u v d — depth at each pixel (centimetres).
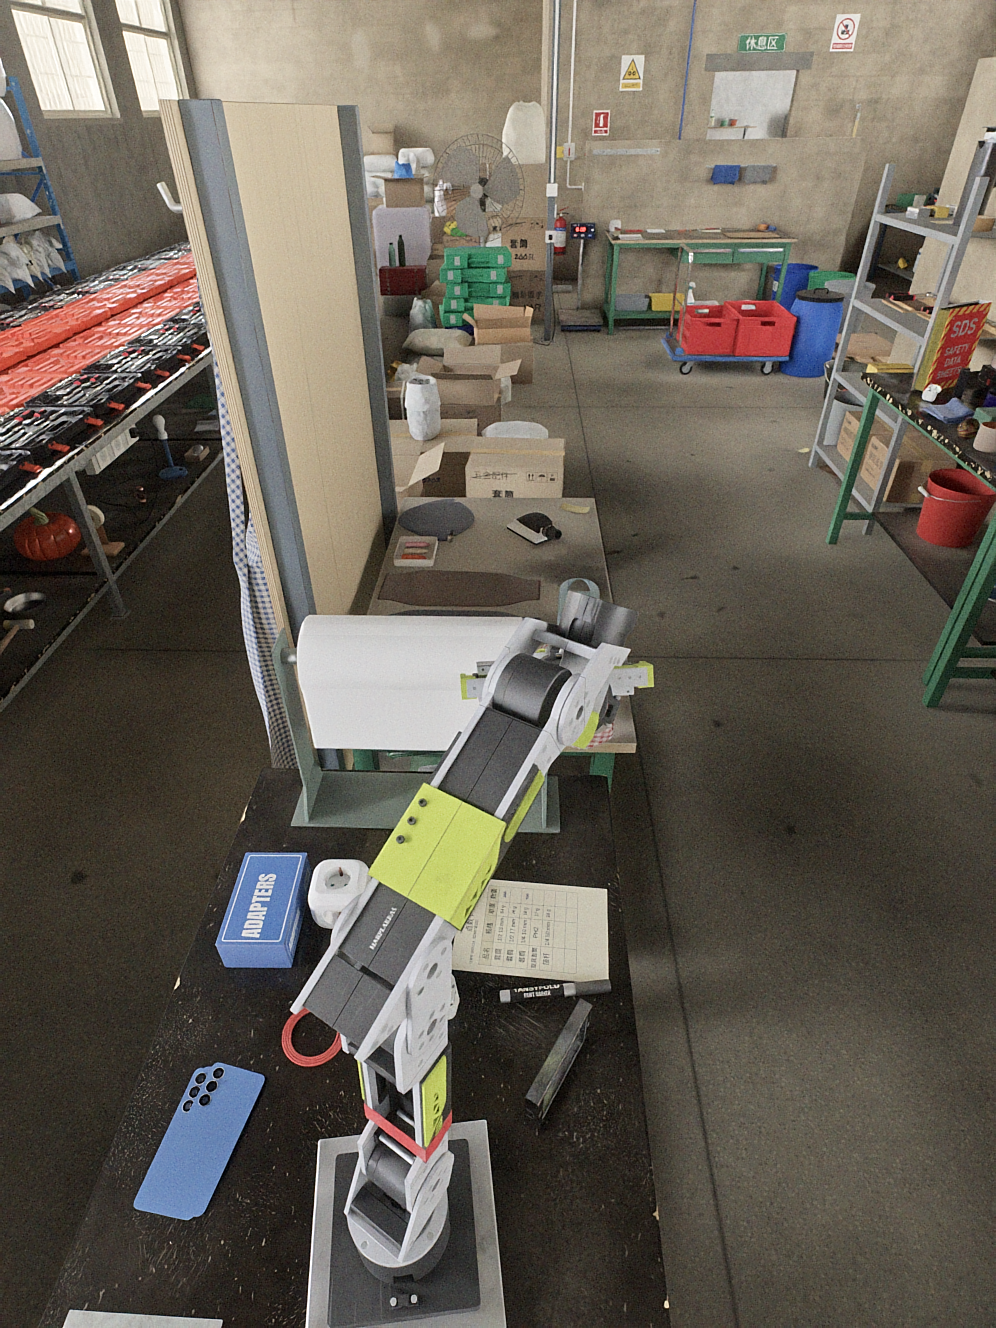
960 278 357.7
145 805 227.7
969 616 233.9
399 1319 67.3
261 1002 94.3
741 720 254.2
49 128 774.6
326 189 146.1
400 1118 68.0
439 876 48.7
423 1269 68.1
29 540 303.8
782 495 399.9
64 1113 157.1
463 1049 89.1
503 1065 87.5
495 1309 68.4
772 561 342.2
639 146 655.1
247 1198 77.1
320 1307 68.8
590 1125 82.0
